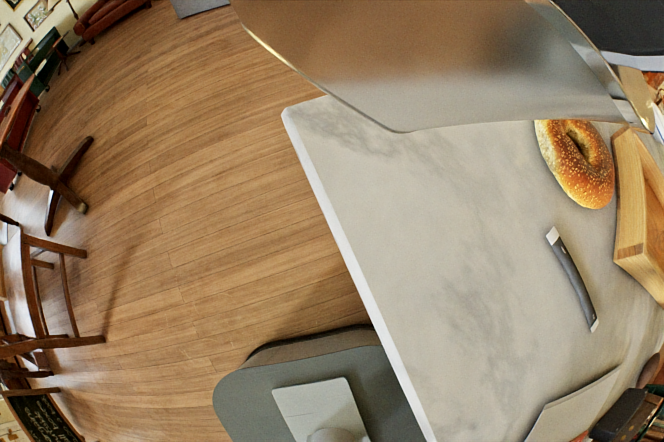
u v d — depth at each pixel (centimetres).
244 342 84.0
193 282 87.8
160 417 76.2
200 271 88.5
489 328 16.0
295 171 94.5
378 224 17.5
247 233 90.8
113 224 92.2
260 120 98.8
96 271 88.4
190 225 91.5
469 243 17.2
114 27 131.1
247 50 107.2
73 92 112.8
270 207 92.3
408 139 18.6
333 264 88.6
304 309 86.0
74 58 128.9
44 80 105.9
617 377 13.3
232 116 99.5
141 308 85.8
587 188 15.2
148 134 99.5
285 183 93.8
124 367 80.6
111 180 96.0
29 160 59.5
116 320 84.6
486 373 15.4
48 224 89.0
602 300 15.9
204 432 75.7
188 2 103.3
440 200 17.7
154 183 94.9
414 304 16.5
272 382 53.9
